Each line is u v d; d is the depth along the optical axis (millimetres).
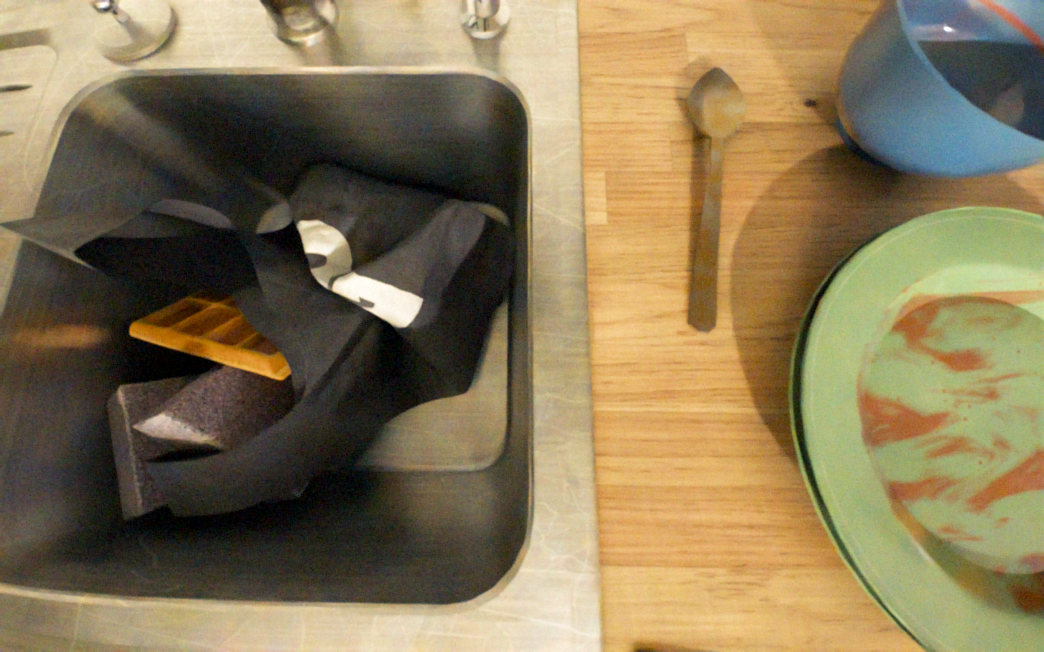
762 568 167
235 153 314
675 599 165
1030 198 208
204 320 263
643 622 163
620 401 184
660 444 179
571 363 185
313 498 276
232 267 316
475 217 316
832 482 151
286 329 237
